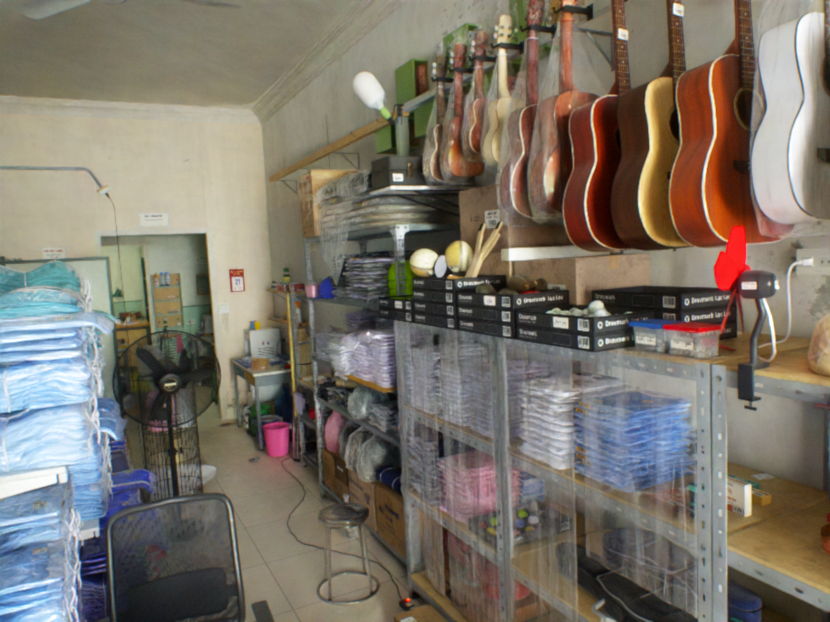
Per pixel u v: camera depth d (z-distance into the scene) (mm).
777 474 2072
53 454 1413
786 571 1477
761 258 2056
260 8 4414
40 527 1749
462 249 2809
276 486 5214
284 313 7333
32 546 1720
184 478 5038
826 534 1511
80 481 2414
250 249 7546
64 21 4468
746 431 2159
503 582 2570
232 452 6214
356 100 4905
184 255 10333
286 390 7382
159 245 10154
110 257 12726
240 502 4905
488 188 2734
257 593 3545
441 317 2660
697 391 1648
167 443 5449
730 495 1803
